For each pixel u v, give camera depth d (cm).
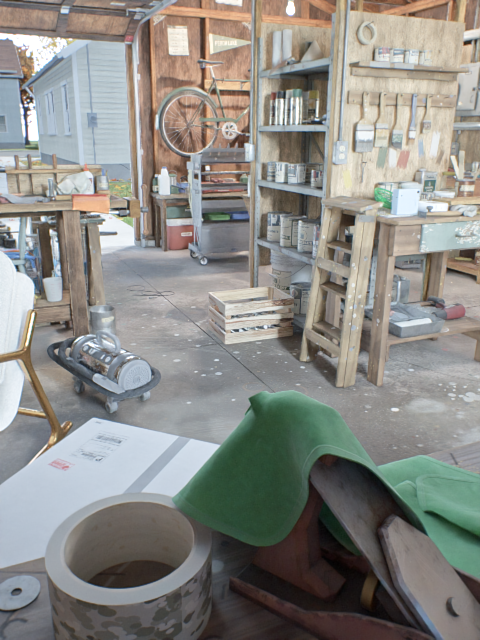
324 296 309.8
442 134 325.2
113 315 358.9
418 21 297.9
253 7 357.7
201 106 594.1
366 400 275.5
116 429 142.6
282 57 354.9
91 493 117.1
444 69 302.5
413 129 310.7
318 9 658.5
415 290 470.8
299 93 339.4
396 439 240.4
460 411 265.1
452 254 536.6
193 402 272.2
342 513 30.8
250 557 39.7
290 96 348.8
